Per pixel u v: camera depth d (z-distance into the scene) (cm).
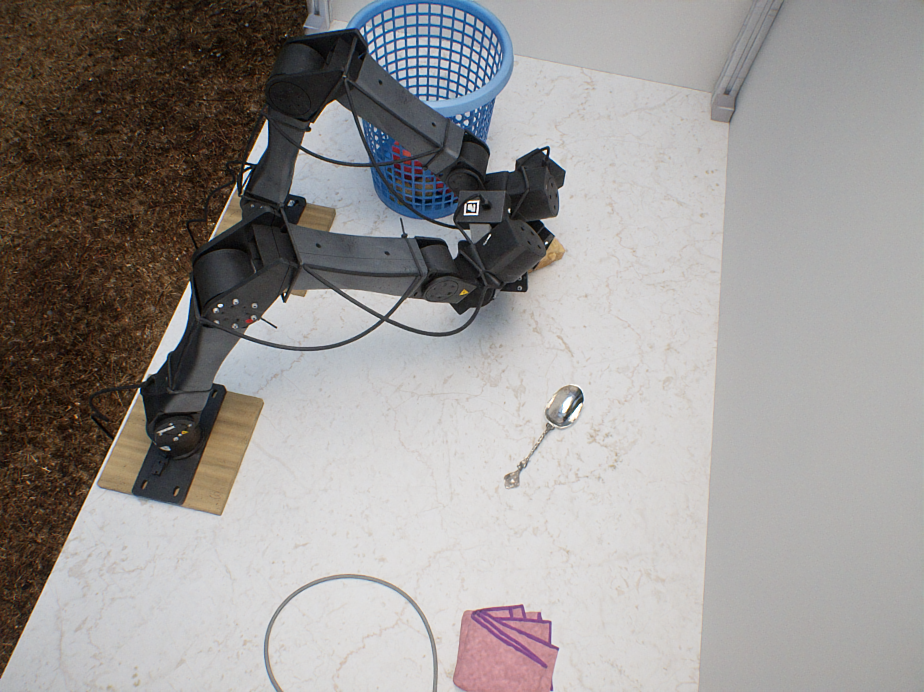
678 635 101.8
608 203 137.6
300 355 119.0
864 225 79.4
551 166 111.9
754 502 93.3
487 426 114.9
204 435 108.4
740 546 94.7
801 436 83.7
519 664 96.4
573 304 126.5
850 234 82.4
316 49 94.7
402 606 101.6
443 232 132.3
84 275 212.7
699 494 111.6
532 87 151.0
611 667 99.3
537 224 115.3
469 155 101.2
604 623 102.0
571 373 120.2
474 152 101.6
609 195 138.5
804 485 80.3
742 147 135.2
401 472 110.6
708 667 96.7
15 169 229.5
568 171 140.8
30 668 95.4
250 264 81.9
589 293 127.8
